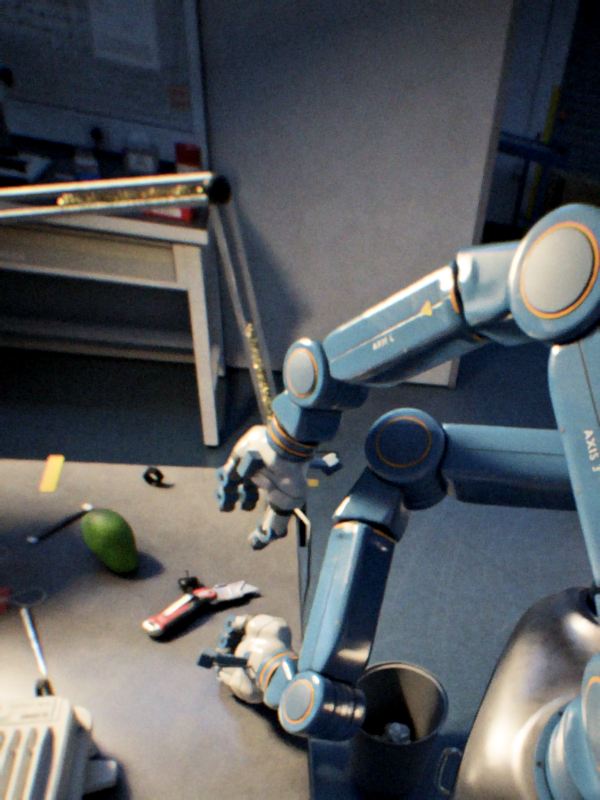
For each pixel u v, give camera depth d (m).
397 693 1.726
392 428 0.732
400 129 2.688
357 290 3.095
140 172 2.393
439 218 2.958
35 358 2.922
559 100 5.861
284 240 2.876
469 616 2.272
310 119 2.596
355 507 0.724
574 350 0.465
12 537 0.958
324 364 0.637
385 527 0.731
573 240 0.450
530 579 2.491
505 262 0.501
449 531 2.609
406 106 2.639
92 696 0.794
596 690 0.464
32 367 2.863
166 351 3.090
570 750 0.530
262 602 0.965
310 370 0.643
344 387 0.662
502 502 0.765
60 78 2.314
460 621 2.244
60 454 2.463
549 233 0.462
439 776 0.780
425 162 2.791
